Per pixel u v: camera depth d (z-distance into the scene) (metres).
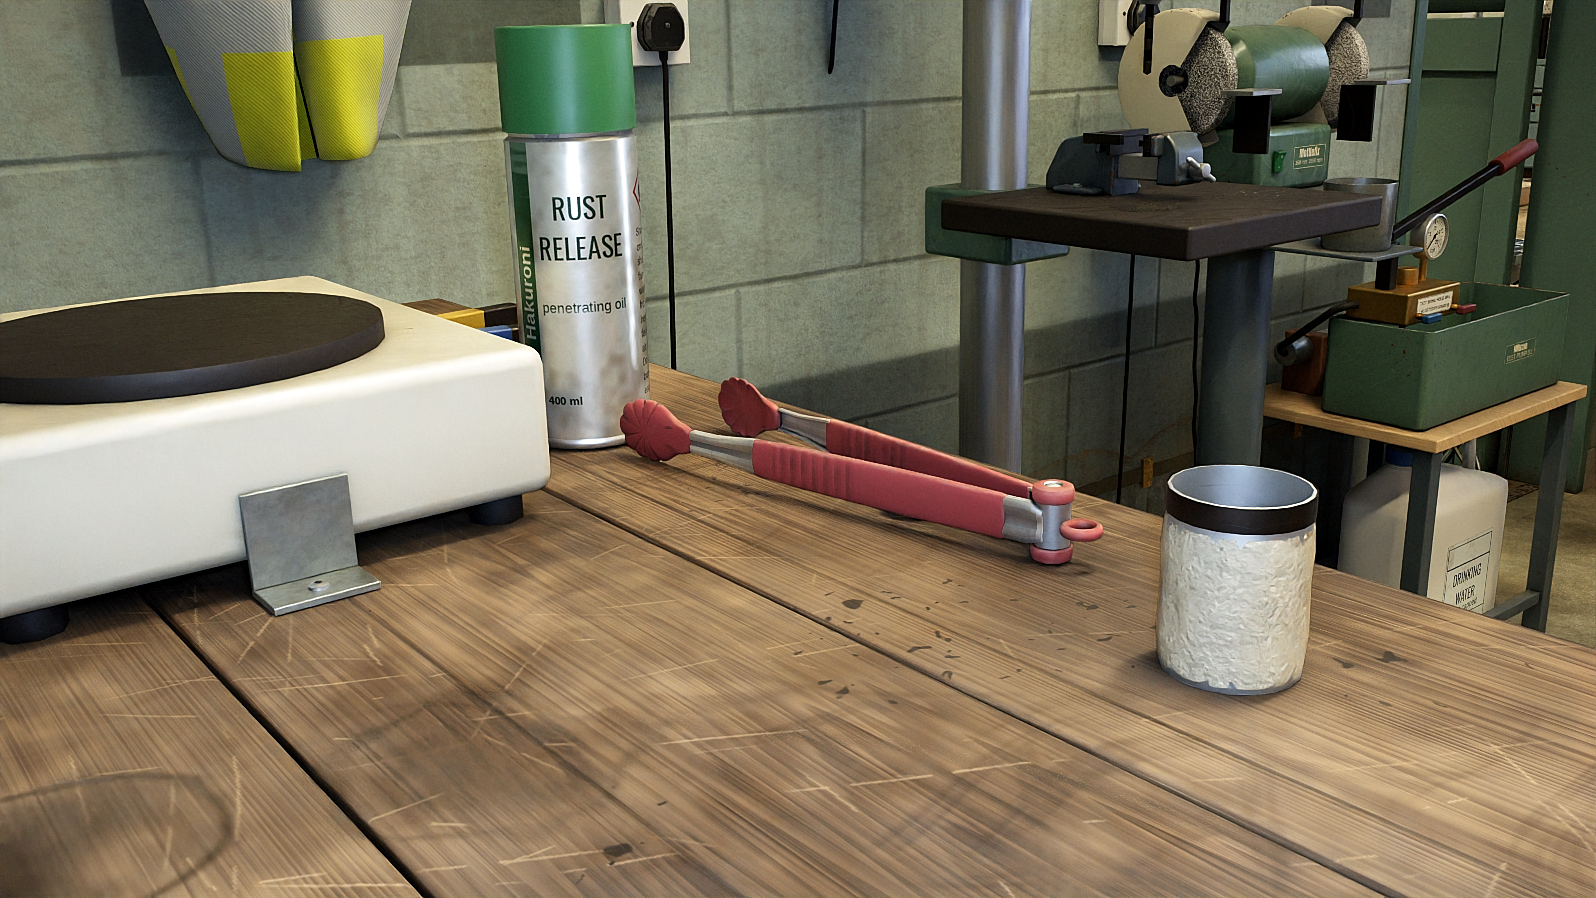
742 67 1.632
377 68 1.243
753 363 1.732
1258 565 0.418
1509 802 0.370
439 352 0.575
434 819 0.375
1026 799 0.377
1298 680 0.440
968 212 1.380
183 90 1.266
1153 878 0.341
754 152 1.667
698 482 0.646
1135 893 0.336
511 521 0.599
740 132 1.649
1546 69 3.196
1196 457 2.060
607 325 0.684
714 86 1.614
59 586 0.484
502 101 0.666
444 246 1.451
